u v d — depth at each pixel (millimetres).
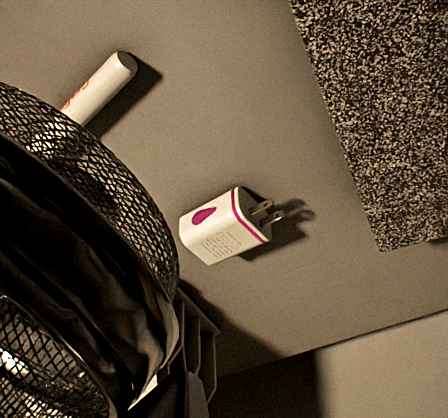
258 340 580
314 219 477
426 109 359
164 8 359
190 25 367
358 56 335
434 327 611
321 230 486
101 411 120
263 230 450
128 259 108
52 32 367
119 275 108
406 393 586
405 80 346
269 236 454
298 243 494
